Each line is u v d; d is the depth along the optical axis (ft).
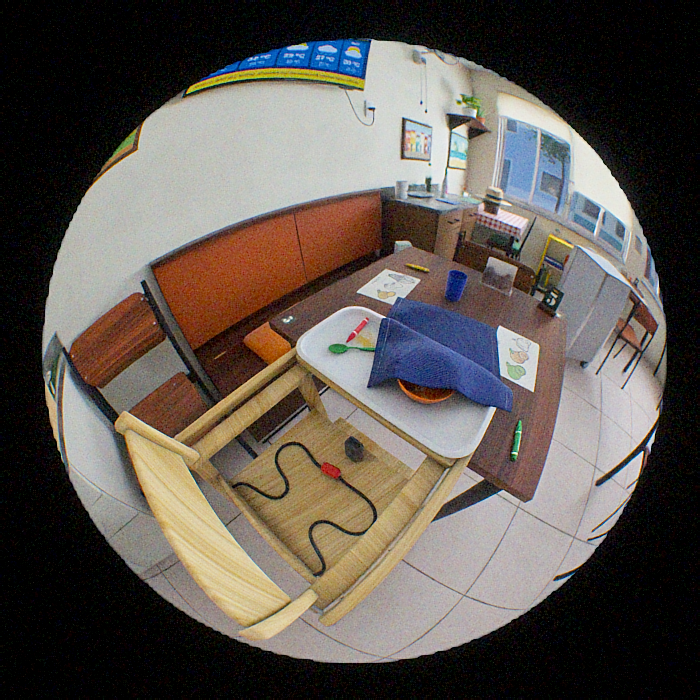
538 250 7.370
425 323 2.236
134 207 1.673
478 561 2.388
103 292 1.814
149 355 2.722
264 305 3.751
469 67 3.260
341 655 1.226
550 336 2.145
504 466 1.268
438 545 2.678
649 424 2.961
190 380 2.921
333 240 4.235
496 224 5.917
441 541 2.717
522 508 2.864
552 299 2.340
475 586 2.082
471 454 1.241
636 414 3.489
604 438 3.381
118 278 1.931
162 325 2.318
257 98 1.858
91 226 1.251
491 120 5.255
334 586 0.818
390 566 0.844
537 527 2.549
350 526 1.537
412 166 5.021
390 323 1.930
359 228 4.586
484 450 1.363
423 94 3.638
